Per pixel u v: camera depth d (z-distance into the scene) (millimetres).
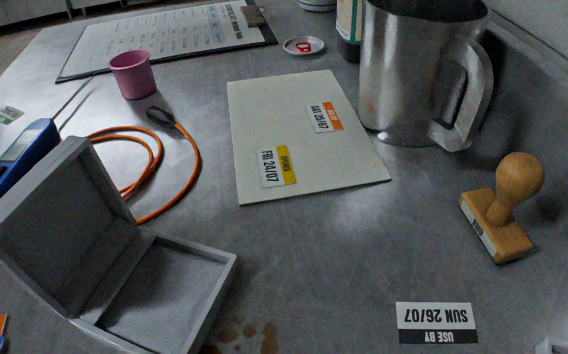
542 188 274
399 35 267
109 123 378
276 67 460
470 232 263
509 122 303
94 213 227
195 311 212
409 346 202
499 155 325
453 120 331
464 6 314
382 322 215
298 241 262
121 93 412
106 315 207
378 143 343
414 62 276
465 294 226
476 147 336
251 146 338
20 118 394
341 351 202
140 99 412
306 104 389
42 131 342
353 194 295
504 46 291
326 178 305
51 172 178
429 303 221
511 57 286
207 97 410
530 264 239
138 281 225
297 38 515
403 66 282
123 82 394
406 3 347
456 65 277
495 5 341
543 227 262
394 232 266
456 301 222
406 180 306
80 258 219
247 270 245
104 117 387
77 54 512
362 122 359
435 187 299
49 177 177
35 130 343
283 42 518
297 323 216
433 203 286
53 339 203
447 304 220
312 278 239
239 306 225
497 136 324
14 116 397
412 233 264
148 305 213
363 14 295
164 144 348
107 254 227
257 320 218
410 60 276
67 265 209
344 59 474
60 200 198
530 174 206
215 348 203
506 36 296
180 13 619
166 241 248
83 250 221
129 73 386
